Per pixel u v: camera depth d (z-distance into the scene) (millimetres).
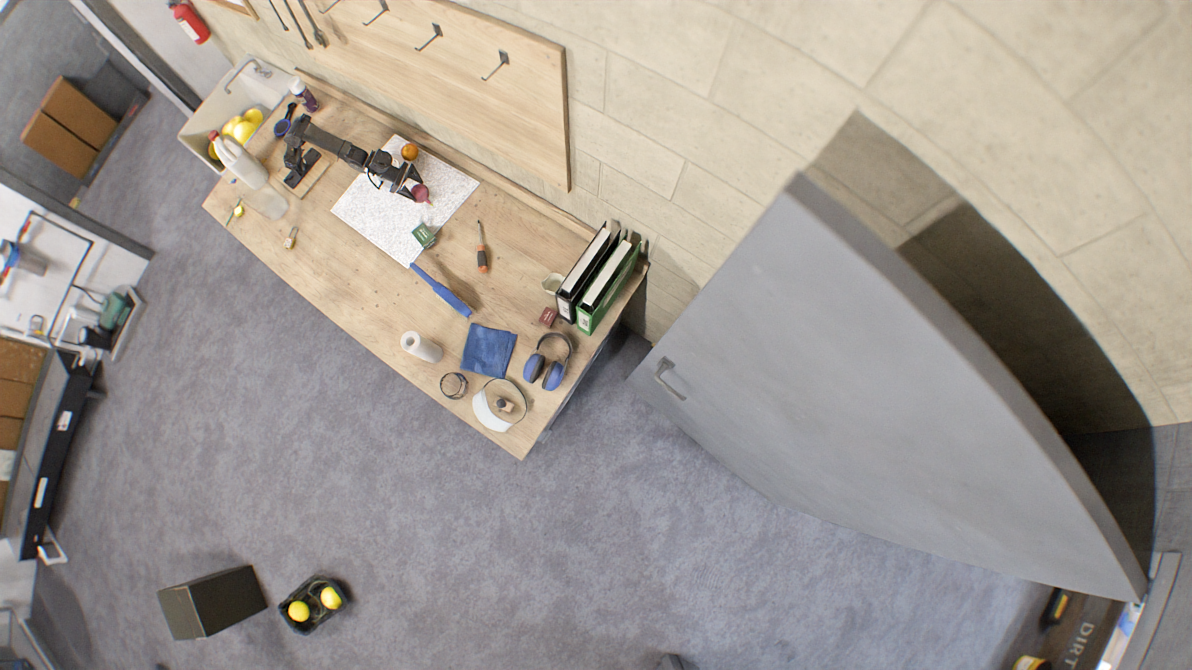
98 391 2359
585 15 748
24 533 1749
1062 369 678
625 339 2558
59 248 1834
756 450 1610
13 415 1746
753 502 2384
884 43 472
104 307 2262
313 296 1667
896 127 574
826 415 901
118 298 2346
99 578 2137
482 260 1664
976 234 621
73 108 2258
